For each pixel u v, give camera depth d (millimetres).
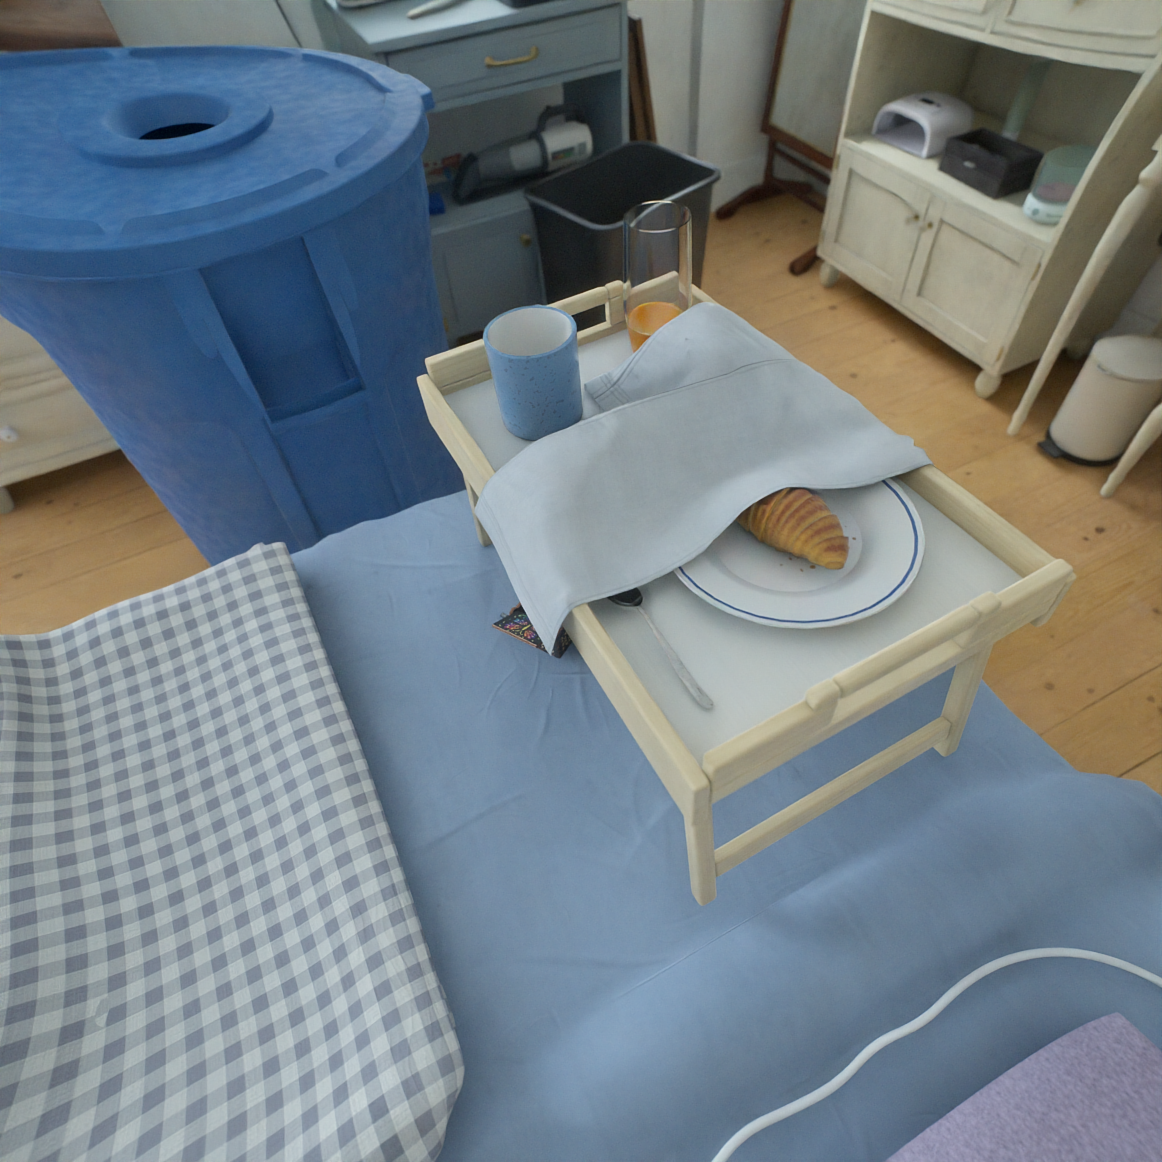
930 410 1884
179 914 630
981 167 1697
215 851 666
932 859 635
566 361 630
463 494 991
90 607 1618
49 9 1357
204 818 687
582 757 728
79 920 612
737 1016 560
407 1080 523
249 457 1125
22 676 749
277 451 1114
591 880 660
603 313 1715
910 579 527
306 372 1055
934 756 721
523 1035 592
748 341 655
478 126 2133
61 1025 563
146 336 933
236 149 989
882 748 723
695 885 604
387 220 1014
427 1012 562
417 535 938
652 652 524
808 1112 541
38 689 752
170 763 722
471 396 739
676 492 600
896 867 635
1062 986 585
